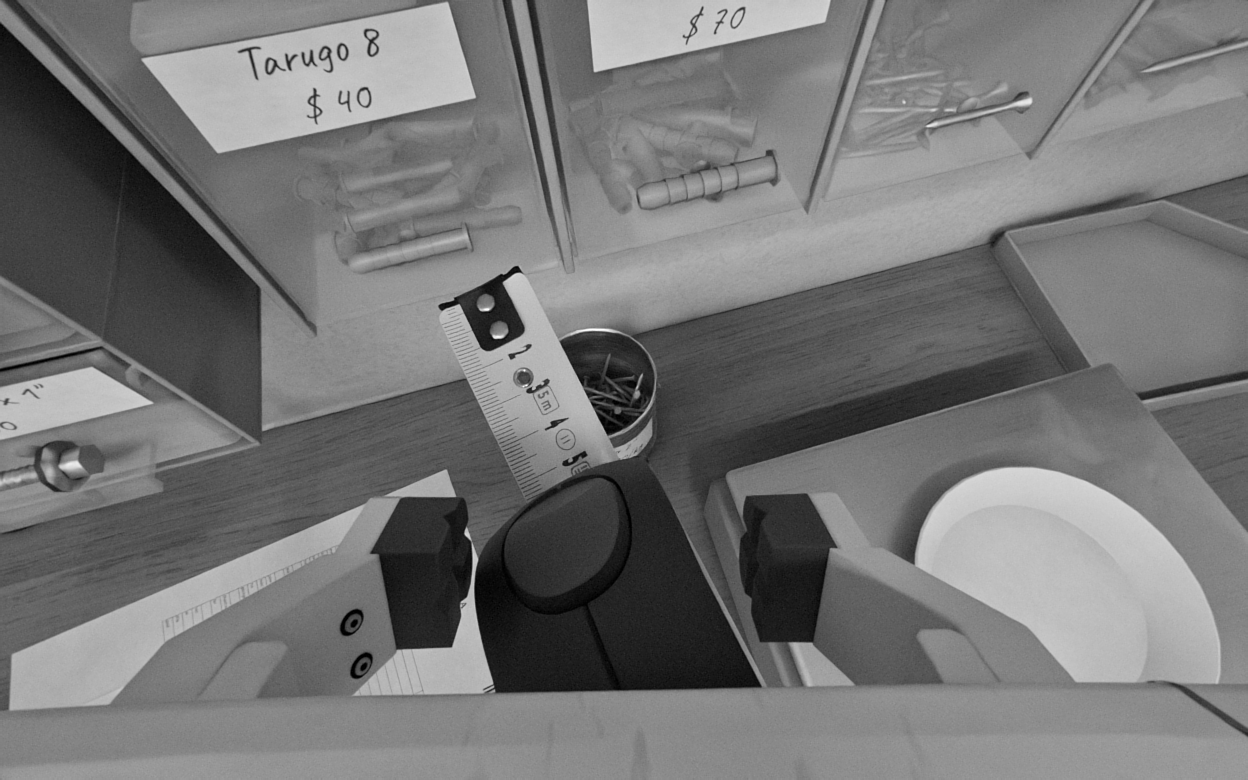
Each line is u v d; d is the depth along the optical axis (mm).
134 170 189
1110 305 498
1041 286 484
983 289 513
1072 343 462
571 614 88
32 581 431
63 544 442
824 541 87
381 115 167
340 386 457
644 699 53
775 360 489
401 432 473
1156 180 525
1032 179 472
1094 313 495
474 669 393
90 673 401
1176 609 293
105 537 443
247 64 147
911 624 76
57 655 407
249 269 200
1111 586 308
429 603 88
